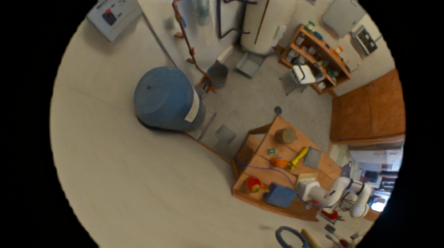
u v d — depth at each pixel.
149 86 0.439
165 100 0.461
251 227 0.273
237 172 0.760
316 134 1.461
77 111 0.111
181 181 0.362
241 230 0.240
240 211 0.365
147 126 0.629
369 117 0.592
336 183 0.298
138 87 0.466
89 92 0.218
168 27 0.466
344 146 1.444
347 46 0.573
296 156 0.548
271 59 1.605
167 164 0.409
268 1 0.511
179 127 0.721
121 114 0.444
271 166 0.561
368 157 0.837
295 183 0.544
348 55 0.667
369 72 0.466
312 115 1.499
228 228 0.231
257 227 0.282
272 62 1.597
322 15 0.504
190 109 0.648
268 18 0.751
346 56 0.712
